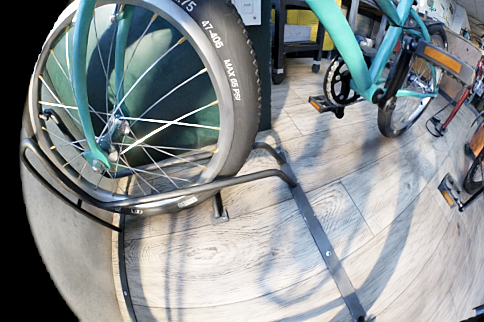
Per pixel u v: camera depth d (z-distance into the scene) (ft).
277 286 0.743
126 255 0.656
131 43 0.484
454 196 0.705
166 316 0.438
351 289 0.688
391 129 1.440
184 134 1.265
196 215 1.028
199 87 1.011
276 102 2.076
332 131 1.716
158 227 0.906
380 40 3.482
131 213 0.740
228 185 0.821
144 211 0.811
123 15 0.188
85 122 0.204
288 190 1.219
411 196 1.154
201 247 0.873
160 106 0.952
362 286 0.700
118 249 0.648
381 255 0.837
